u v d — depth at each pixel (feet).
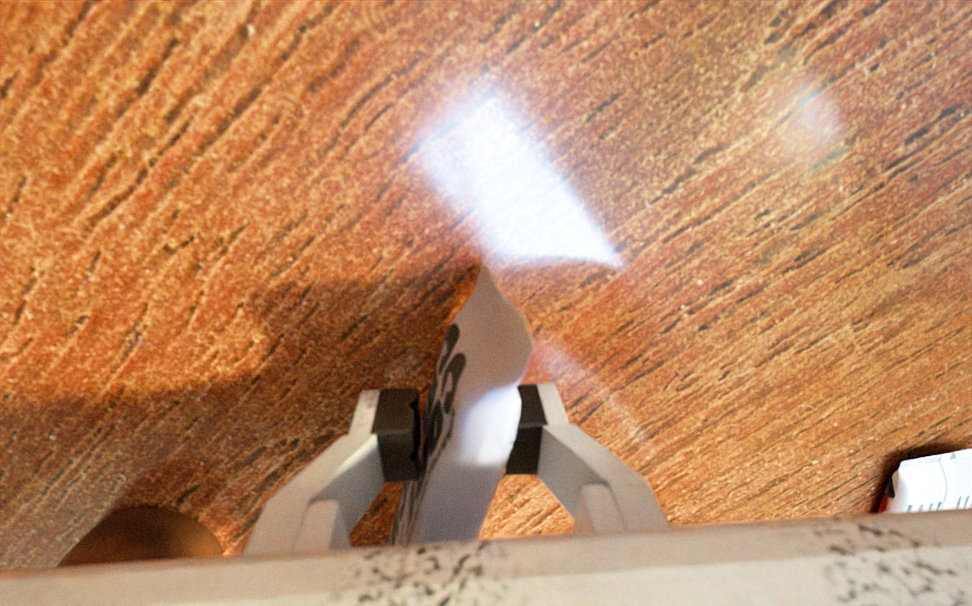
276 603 0.169
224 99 0.319
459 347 0.320
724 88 0.362
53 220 0.336
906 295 0.472
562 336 0.437
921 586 0.176
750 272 0.436
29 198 0.328
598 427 0.491
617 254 0.409
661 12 0.333
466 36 0.323
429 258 0.387
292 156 0.340
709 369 0.478
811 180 0.405
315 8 0.305
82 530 0.456
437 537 0.283
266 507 0.234
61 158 0.321
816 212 0.418
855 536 0.197
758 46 0.352
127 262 0.356
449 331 0.360
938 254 0.456
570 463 0.280
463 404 0.256
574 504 0.291
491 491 0.275
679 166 0.383
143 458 0.431
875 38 0.361
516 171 0.367
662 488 0.544
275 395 0.422
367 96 0.330
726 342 0.466
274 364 0.409
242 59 0.311
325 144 0.340
